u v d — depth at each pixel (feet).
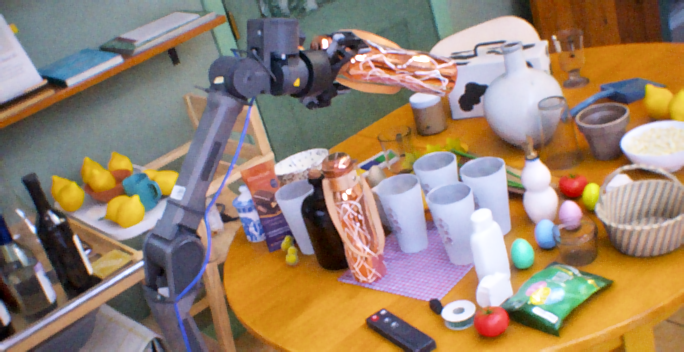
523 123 6.864
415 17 11.254
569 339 4.979
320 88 4.763
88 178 8.496
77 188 8.010
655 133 6.415
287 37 4.513
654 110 6.839
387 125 8.315
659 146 6.260
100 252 7.505
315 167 7.464
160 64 9.219
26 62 7.833
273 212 6.762
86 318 7.627
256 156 8.350
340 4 10.499
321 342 5.587
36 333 6.524
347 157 5.687
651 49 8.211
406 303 5.710
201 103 8.807
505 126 6.939
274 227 6.757
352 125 10.995
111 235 7.523
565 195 6.262
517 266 5.664
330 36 4.815
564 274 5.330
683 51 7.980
